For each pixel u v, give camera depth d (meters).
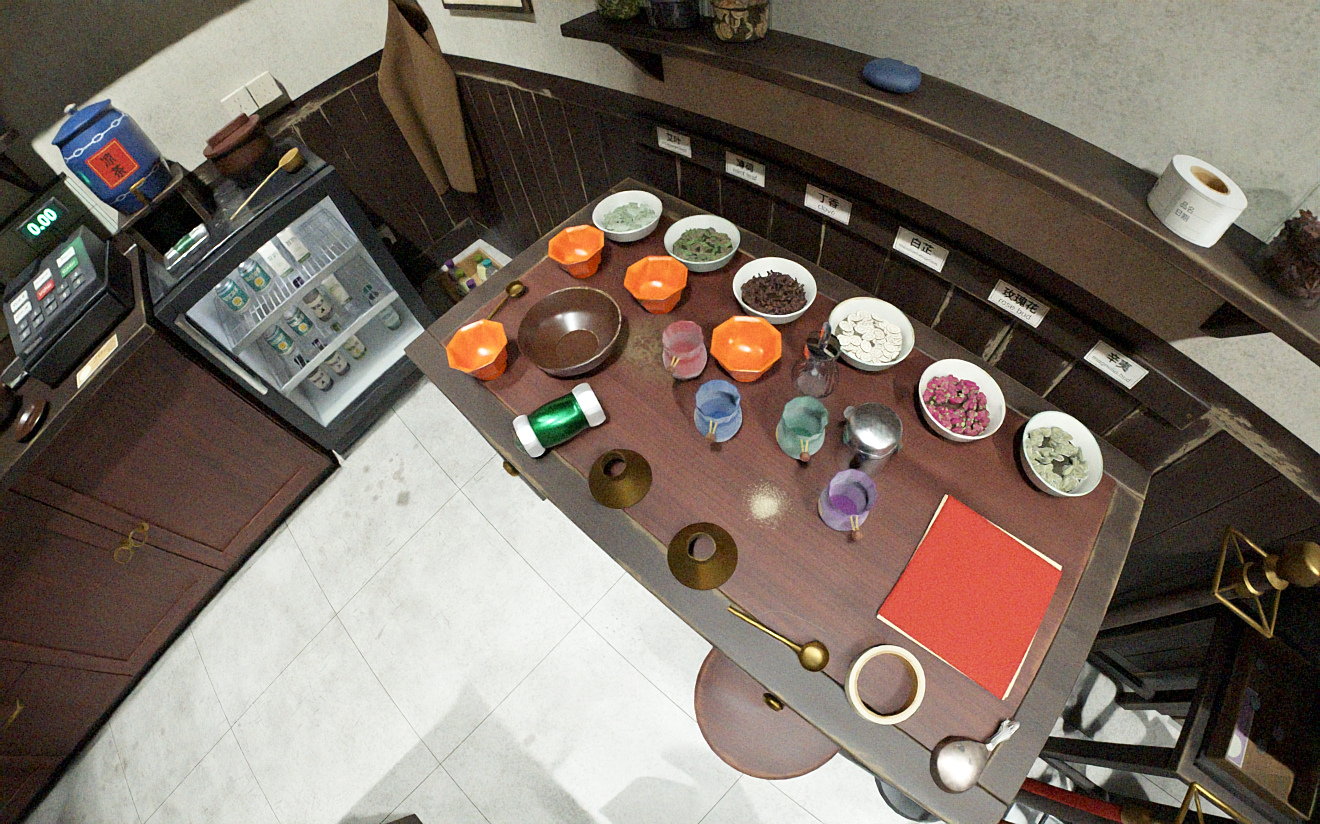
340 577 1.416
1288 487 0.450
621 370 0.791
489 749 1.146
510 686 1.233
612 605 1.332
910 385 0.734
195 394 1.029
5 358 0.845
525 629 1.312
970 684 0.516
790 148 0.743
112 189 0.794
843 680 0.540
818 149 0.708
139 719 1.154
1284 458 0.437
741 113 0.752
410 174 1.726
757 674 0.554
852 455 0.621
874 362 0.720
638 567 0.633
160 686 1.220
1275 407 0.418
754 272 0.829
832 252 0.853
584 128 1.061
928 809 0.450
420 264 2.010
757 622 0.577
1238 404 0.459
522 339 0.772
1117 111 0.379
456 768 1.120
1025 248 0.580
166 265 0.952
